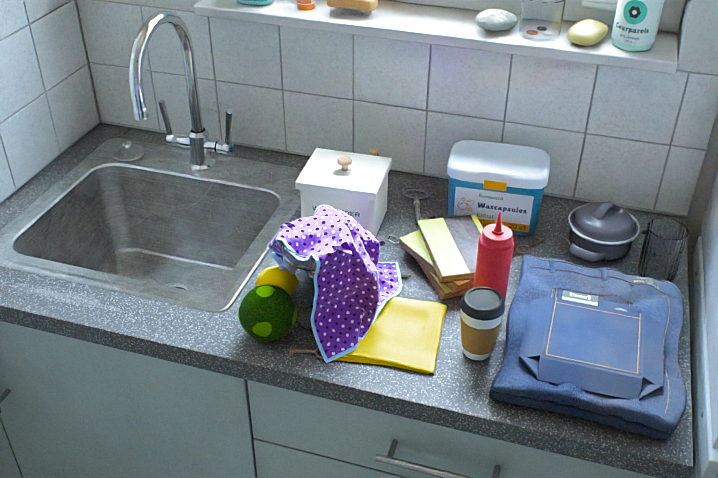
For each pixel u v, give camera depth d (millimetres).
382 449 1278
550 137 1539
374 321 1293
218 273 1743
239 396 1312
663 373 1154
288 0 1587
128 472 1544
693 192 1514
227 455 1414
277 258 1319
